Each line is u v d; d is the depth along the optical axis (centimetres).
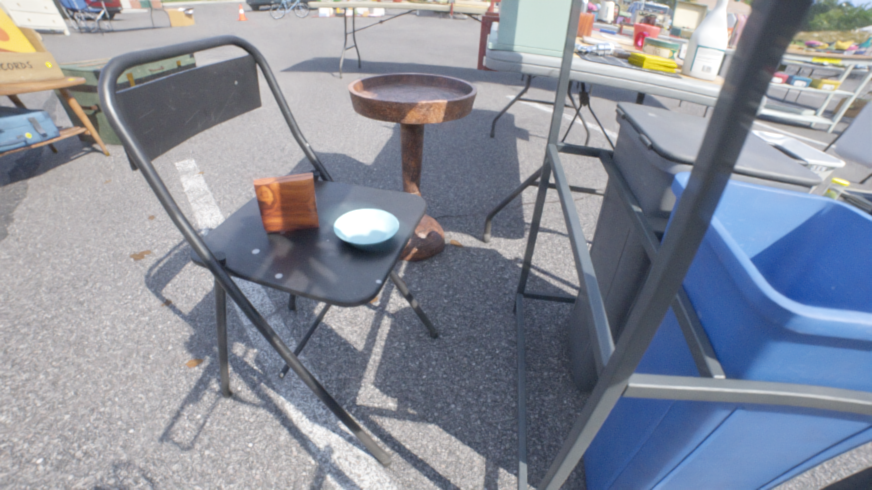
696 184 25.4
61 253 131.8
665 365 54.6
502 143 247.0
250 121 262.9
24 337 99.2
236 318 114.3
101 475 72.3
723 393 37.4
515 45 89.3
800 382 38.5
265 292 124.7
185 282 125.0
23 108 173.6
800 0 18.0
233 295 62.4
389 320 119.2
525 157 230.7
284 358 68.3
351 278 63.5
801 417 42.6
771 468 51.4
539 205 102.6
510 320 122.4
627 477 61.0
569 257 151.6
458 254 148.5
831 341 34.2
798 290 60.0
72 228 145.9
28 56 169.6
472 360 109.0
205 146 223.9
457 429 91.5
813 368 36.9
